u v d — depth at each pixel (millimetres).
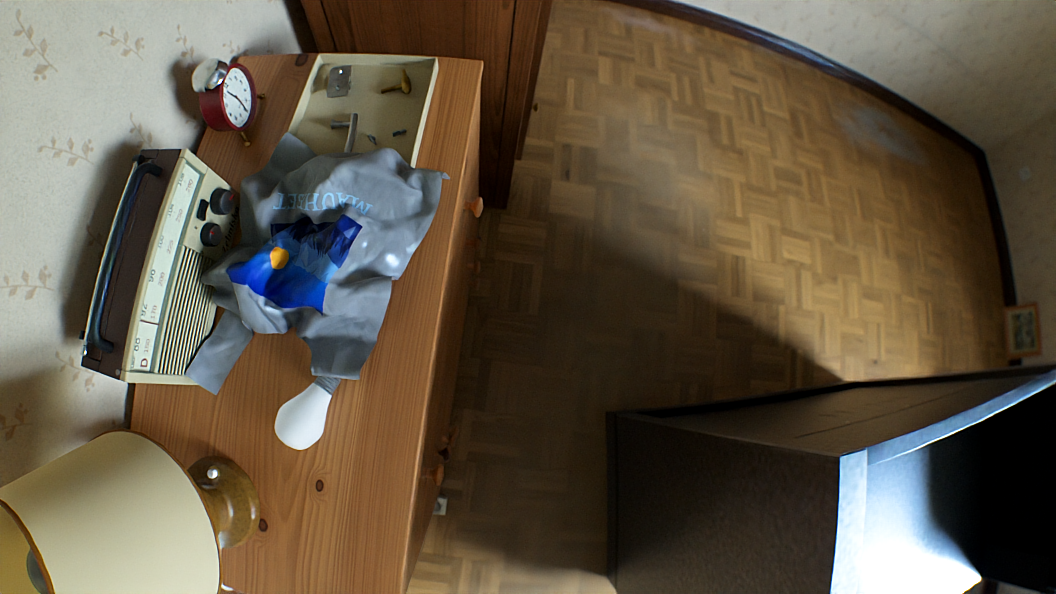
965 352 1279
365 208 469
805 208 1401
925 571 508
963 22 883
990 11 739
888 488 558
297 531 432
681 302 1314
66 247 343
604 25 1561
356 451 455
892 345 1287
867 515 548
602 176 1402
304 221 474
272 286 449
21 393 286
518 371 1264
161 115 460
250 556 422
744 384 1258
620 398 1249
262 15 625
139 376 346
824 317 1309
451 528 1164
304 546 429
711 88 1506
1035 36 650
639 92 1485
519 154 1368
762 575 437
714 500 597
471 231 938
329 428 459
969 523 523
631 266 1336
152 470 267
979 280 1363
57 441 335
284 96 553
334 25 706
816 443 415
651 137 1442
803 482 394
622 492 1054
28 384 296
